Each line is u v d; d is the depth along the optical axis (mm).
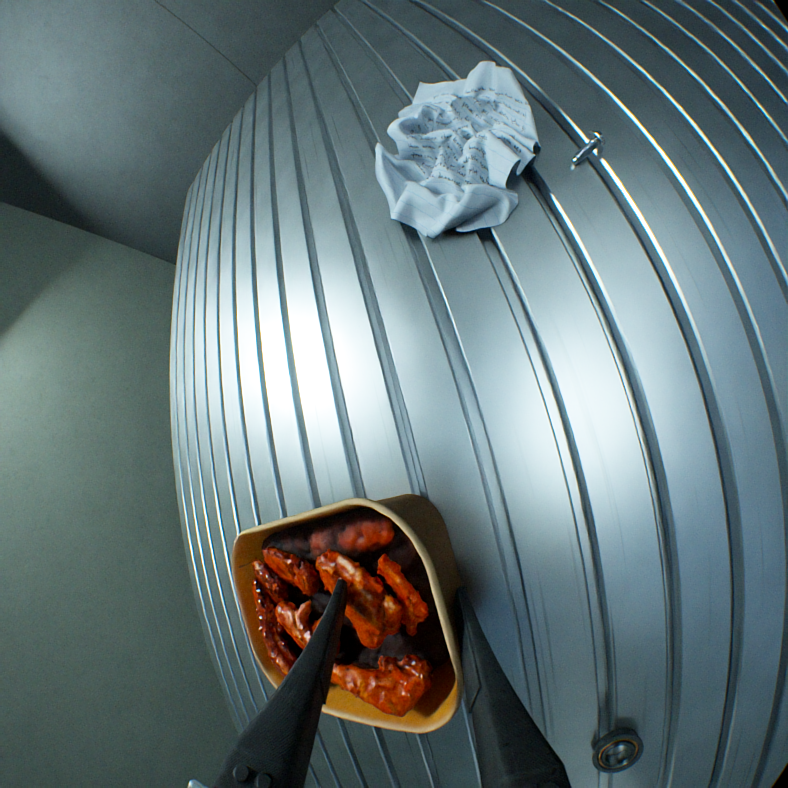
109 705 285
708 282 77
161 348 777
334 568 130
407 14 203
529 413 132
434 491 156
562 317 125
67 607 311
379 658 117
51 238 439
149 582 525
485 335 147
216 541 291
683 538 79
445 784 120
